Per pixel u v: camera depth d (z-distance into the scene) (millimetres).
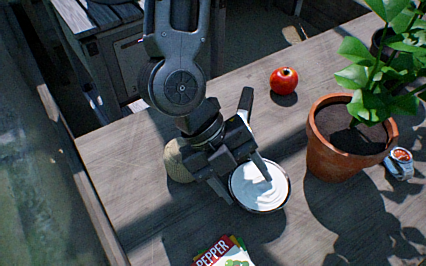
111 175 599
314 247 518
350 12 2014
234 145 451
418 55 444
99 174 600
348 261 505
